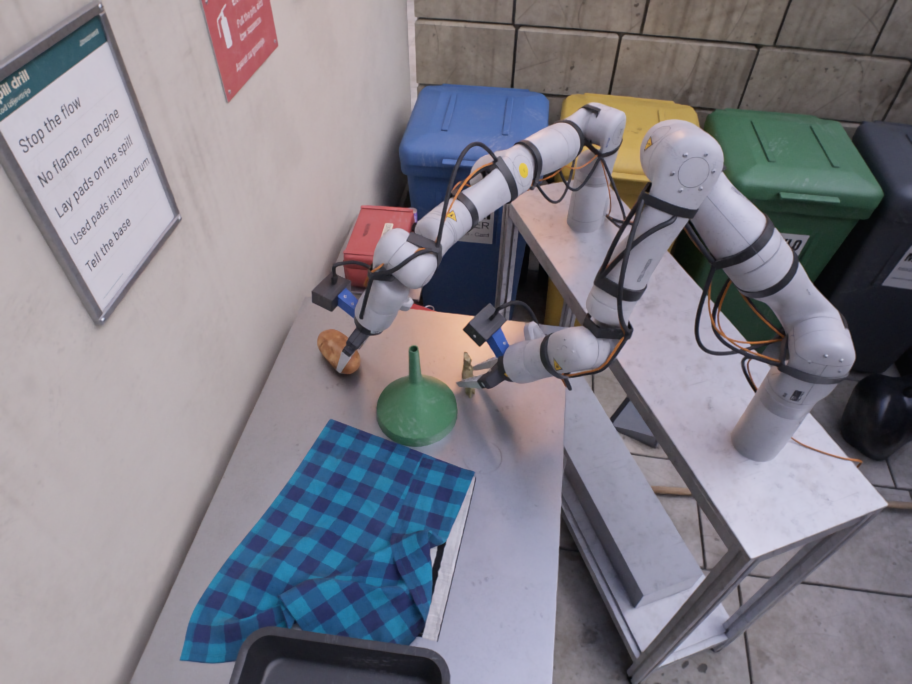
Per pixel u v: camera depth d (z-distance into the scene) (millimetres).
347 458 1135
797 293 928
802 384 992
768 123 2052
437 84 2454
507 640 924
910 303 2131
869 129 2062
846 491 1118
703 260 2143
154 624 1016
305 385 1255
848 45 2085
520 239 2195
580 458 1913
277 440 1164
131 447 898
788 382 1002
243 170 1144
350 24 1643
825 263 2057
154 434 955
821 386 986
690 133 763
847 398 2390
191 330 1030
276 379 1265
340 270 1693
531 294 2783
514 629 934
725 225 863
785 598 1862
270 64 1197
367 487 1096
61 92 670
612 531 1749
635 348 1358
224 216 1094
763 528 1070
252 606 953
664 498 2096
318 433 1176
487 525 1051
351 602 945
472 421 1197
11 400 663
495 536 1037
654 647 1490
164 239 900
